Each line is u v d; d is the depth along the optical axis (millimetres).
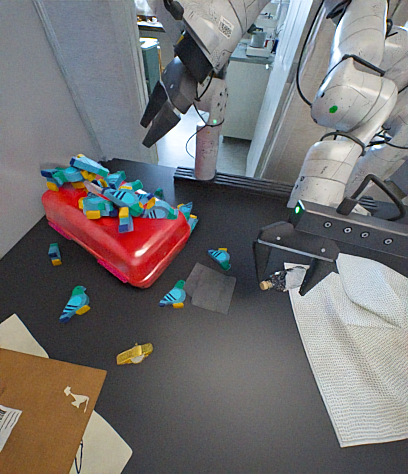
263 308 500
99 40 955
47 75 581
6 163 516
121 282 523
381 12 260
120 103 1180
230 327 466
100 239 403
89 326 449
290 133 1111
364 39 251
